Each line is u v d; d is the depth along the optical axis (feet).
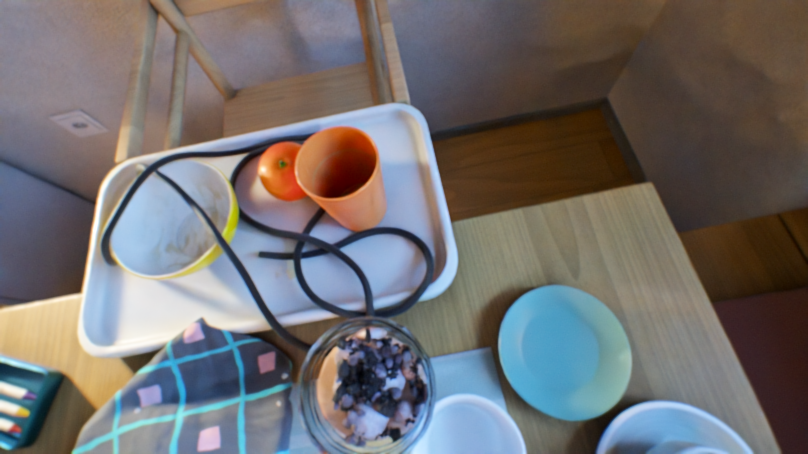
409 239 1.250
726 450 0.966
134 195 1.170
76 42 2.501
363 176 1.304
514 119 4.186
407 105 1.433
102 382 1.241
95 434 1.094
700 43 2.786
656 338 1.120
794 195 2.316
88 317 1.244
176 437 1.065
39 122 3.083
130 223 1.242
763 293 1.999
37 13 2.279
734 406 1.035
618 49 3.476
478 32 3.017
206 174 1.296
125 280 1.320
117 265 1.346
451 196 4.050
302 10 2.576
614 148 4.065
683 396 1.057
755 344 1.813
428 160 1.324
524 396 1.046
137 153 1.533
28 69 2.619
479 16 2.875
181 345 1.129
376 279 1.228
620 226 1.259
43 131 3.182
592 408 1.025
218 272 1.295
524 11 2.902
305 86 2.344
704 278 2.058
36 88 2.775
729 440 0.961
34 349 1.309
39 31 2.385
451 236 1.213
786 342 1.802
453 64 3.301
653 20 3.215
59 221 3.815
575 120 4.246
